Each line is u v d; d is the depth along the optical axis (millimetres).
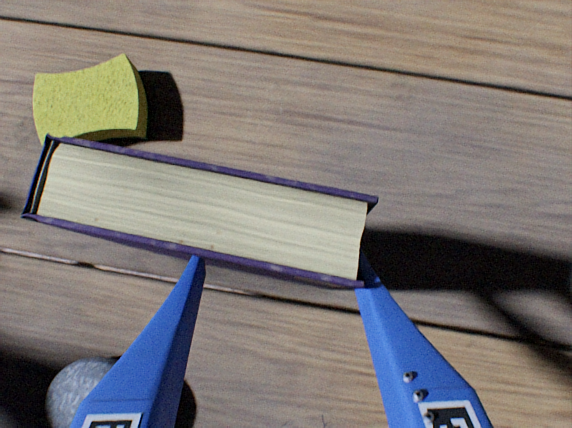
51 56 377
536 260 336
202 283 173
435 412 104
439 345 326
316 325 330
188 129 361
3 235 347
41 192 157
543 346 326
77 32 381
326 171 353
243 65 371
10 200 353
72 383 295
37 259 345
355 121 360
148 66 373
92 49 377
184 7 383
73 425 101
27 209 154
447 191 348
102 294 337
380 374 132
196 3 384
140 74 372
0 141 363
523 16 376
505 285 333
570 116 358
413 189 348
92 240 345
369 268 163
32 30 382
